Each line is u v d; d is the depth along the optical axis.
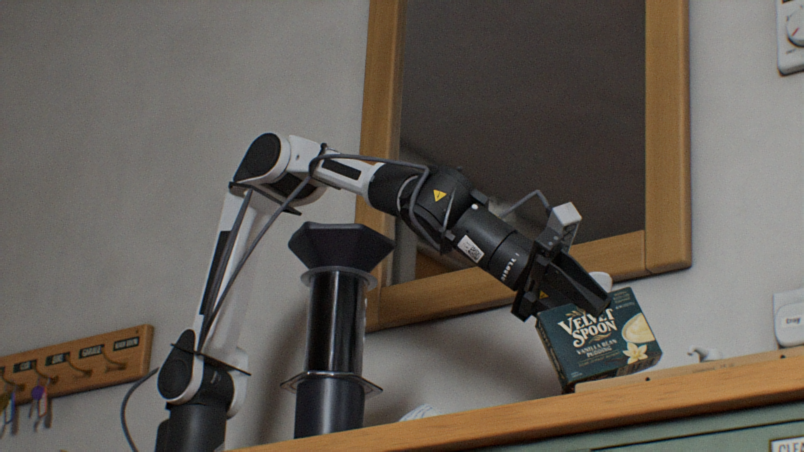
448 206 1.945
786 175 2.102
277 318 2.541
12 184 3.047
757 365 1.497
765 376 1.488
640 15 2.308
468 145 2.414
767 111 2.150
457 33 2.500
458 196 1.954
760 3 2.212
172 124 2.838
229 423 2.527
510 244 1.923
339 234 1.965
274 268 2.580
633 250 2.168
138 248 2.783
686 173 2.170
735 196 2.136
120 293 2.772
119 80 2.963
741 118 2.170
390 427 1.720
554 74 2.363
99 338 2.737
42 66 3.113
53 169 2.990
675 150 2.181
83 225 2.888
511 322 2.278
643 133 2.238
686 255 2.126
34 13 3.186
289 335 2.514
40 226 2.957
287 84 2.702
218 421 2.068
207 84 2.819
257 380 2.522
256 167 2.110
